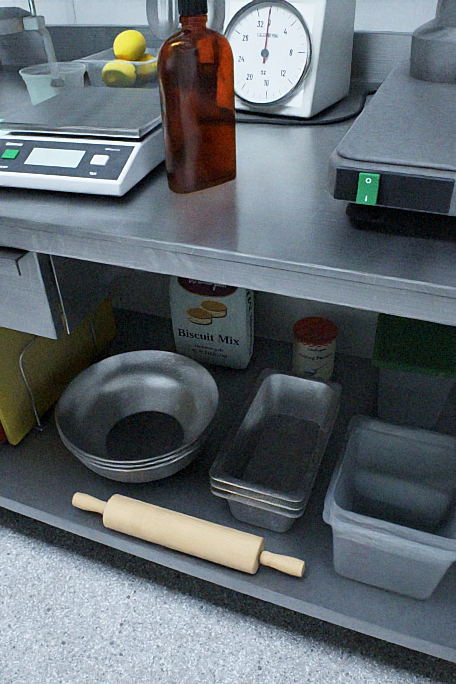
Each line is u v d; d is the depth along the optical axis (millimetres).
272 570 1016
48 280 755
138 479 1103
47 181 698
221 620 1196
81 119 740
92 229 632
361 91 1093
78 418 1236
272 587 990
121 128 702
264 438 1212
